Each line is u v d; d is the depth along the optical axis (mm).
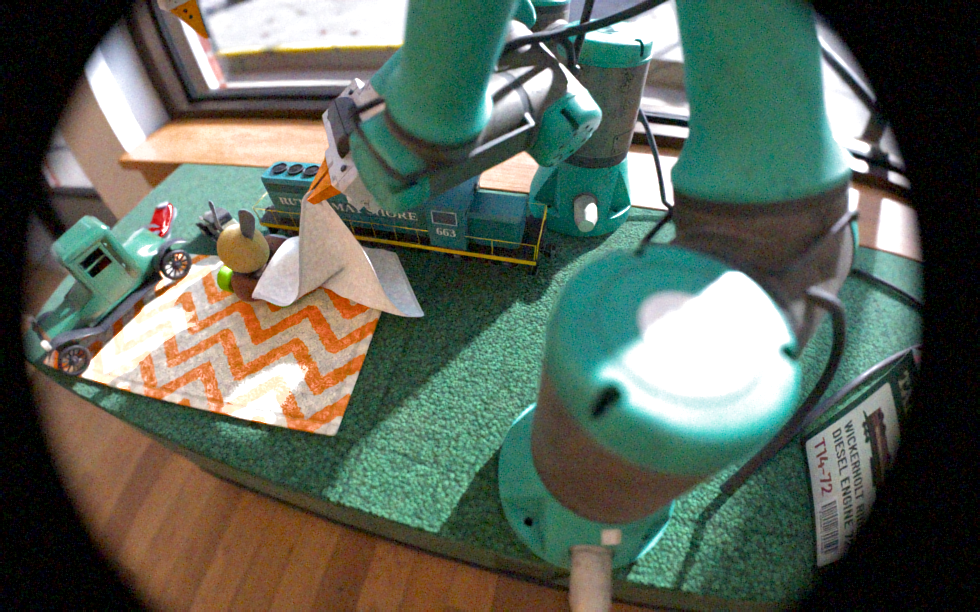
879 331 355
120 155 727
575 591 208
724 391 118
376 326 397
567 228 461
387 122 223
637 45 322
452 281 430
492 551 268
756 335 129
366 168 248
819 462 265
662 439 112
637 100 367
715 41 148
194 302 426
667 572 249
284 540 769
